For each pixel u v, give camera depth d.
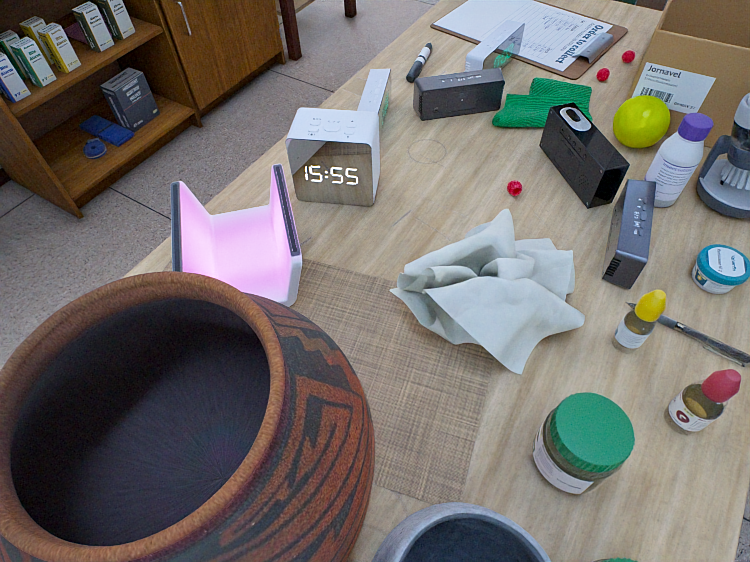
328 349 0.418
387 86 0.808
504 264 0.537
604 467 0.417
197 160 2.121
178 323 0.511
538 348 0.573
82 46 1.826
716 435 0.509
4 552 0.316
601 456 0.417
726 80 0.696
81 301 0.360
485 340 0.519
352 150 0.638
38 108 2.036
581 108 0.794
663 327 0.585
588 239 0.668
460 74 0.808
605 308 0.603
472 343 0.578
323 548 0.345
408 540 0.349
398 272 0.644
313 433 0.347
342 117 0.660
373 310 0.608
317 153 0.650
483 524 0.415
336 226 0.695
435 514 0.359
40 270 1.785
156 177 2.064
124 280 0.368
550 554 0.449
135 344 0.500
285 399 0.336
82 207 1.971
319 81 2.451
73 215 1.945
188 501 0.477
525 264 0.539
